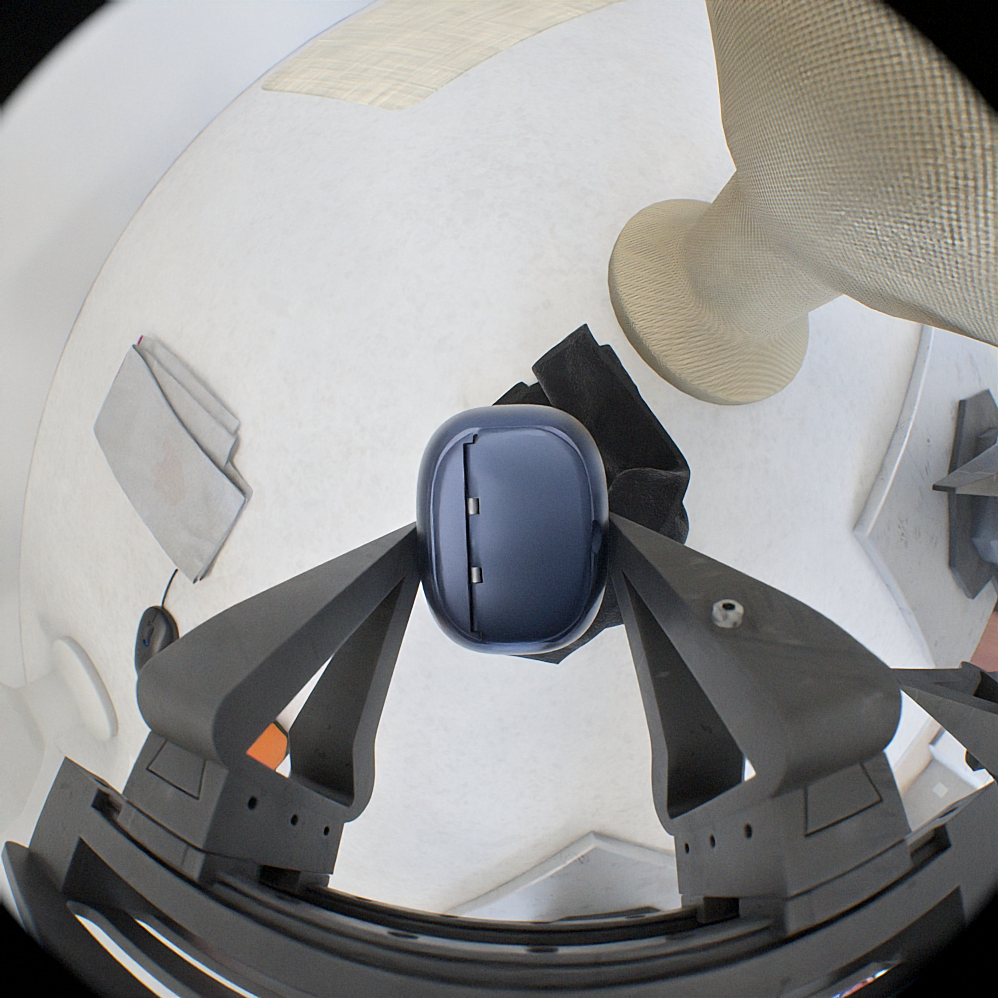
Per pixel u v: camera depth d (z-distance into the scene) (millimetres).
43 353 187
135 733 242
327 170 190
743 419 193
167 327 204
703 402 194
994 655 424
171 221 196
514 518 79
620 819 219
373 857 235
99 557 224
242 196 193
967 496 158
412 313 197
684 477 168
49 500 226
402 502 206
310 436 205
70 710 194
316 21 150
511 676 212
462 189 189
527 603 80
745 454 195
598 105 176
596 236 188
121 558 222
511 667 211
